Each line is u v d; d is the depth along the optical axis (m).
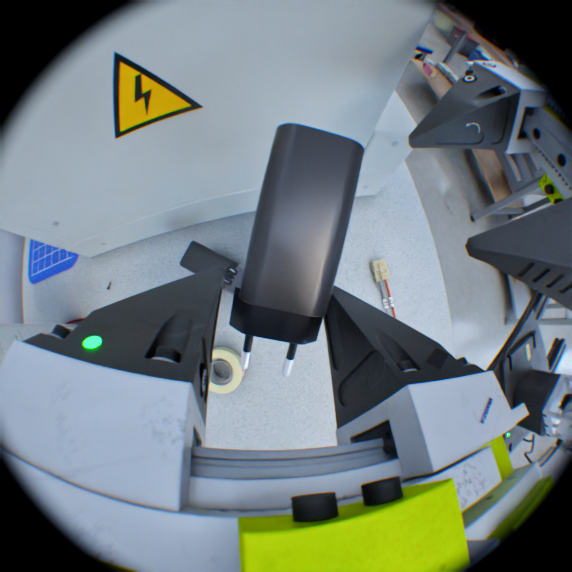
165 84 0.084
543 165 0.059
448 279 1.208
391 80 0.103
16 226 0.126
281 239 0.063
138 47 0.054
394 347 0.063
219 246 0.286
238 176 0.203
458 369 0.053
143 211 0.213
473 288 1.210
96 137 0.098
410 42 0.070
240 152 0.168
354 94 0.118
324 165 0.059
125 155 0.127
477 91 0.057
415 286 0.290
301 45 0.078
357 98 0.122
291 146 0.057
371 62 0.089
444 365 0.055
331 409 0.271
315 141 0.057
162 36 0.054
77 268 0.275
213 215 0.273
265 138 0.157
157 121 0.109
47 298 0.268
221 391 0.250
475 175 1.303
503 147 0.070
